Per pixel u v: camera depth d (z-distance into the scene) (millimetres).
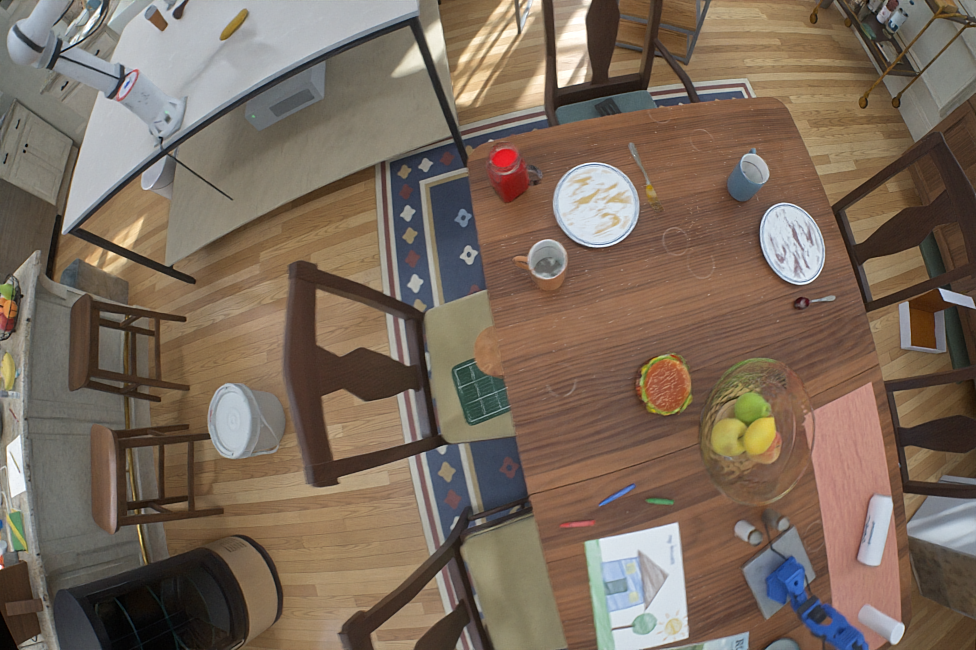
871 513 731
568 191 912
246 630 1045
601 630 716
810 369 843
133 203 1769
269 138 1579
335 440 1512
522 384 831
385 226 1713
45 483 703
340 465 652
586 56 1941
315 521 1431
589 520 772
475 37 1970
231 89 885
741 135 973
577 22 2000
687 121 977
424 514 1456
